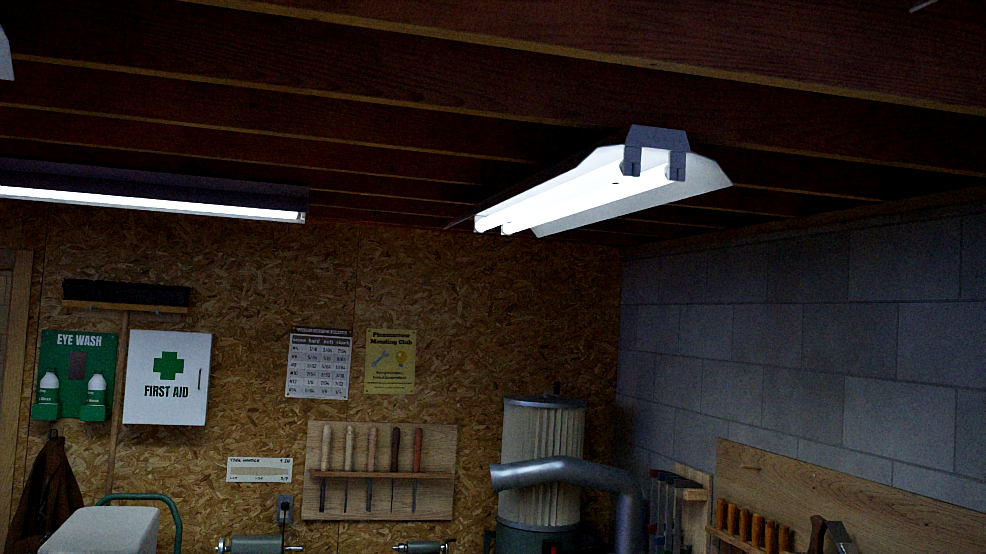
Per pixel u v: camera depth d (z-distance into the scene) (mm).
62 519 3262
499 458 3795
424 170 2373
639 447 3659
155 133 2201
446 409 3744
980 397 1933
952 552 1956
